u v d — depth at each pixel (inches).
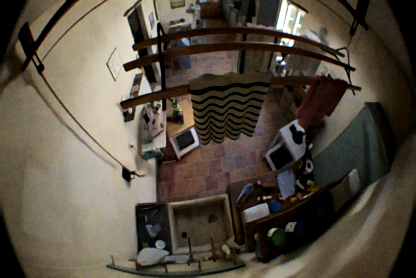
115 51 47.82
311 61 29.55
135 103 15.77
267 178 60.68
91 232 25.03
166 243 50.23
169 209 57.46
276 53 28.48
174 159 104.40
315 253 15.60
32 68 7.52
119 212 43.00
